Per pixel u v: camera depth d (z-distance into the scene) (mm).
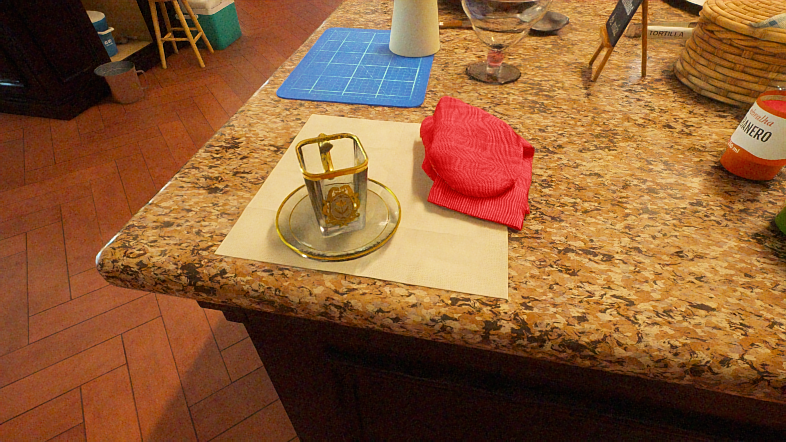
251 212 403
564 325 311
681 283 339
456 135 404
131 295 1458
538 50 707
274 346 565
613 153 477
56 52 2259
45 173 1988
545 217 398
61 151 2126
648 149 482
